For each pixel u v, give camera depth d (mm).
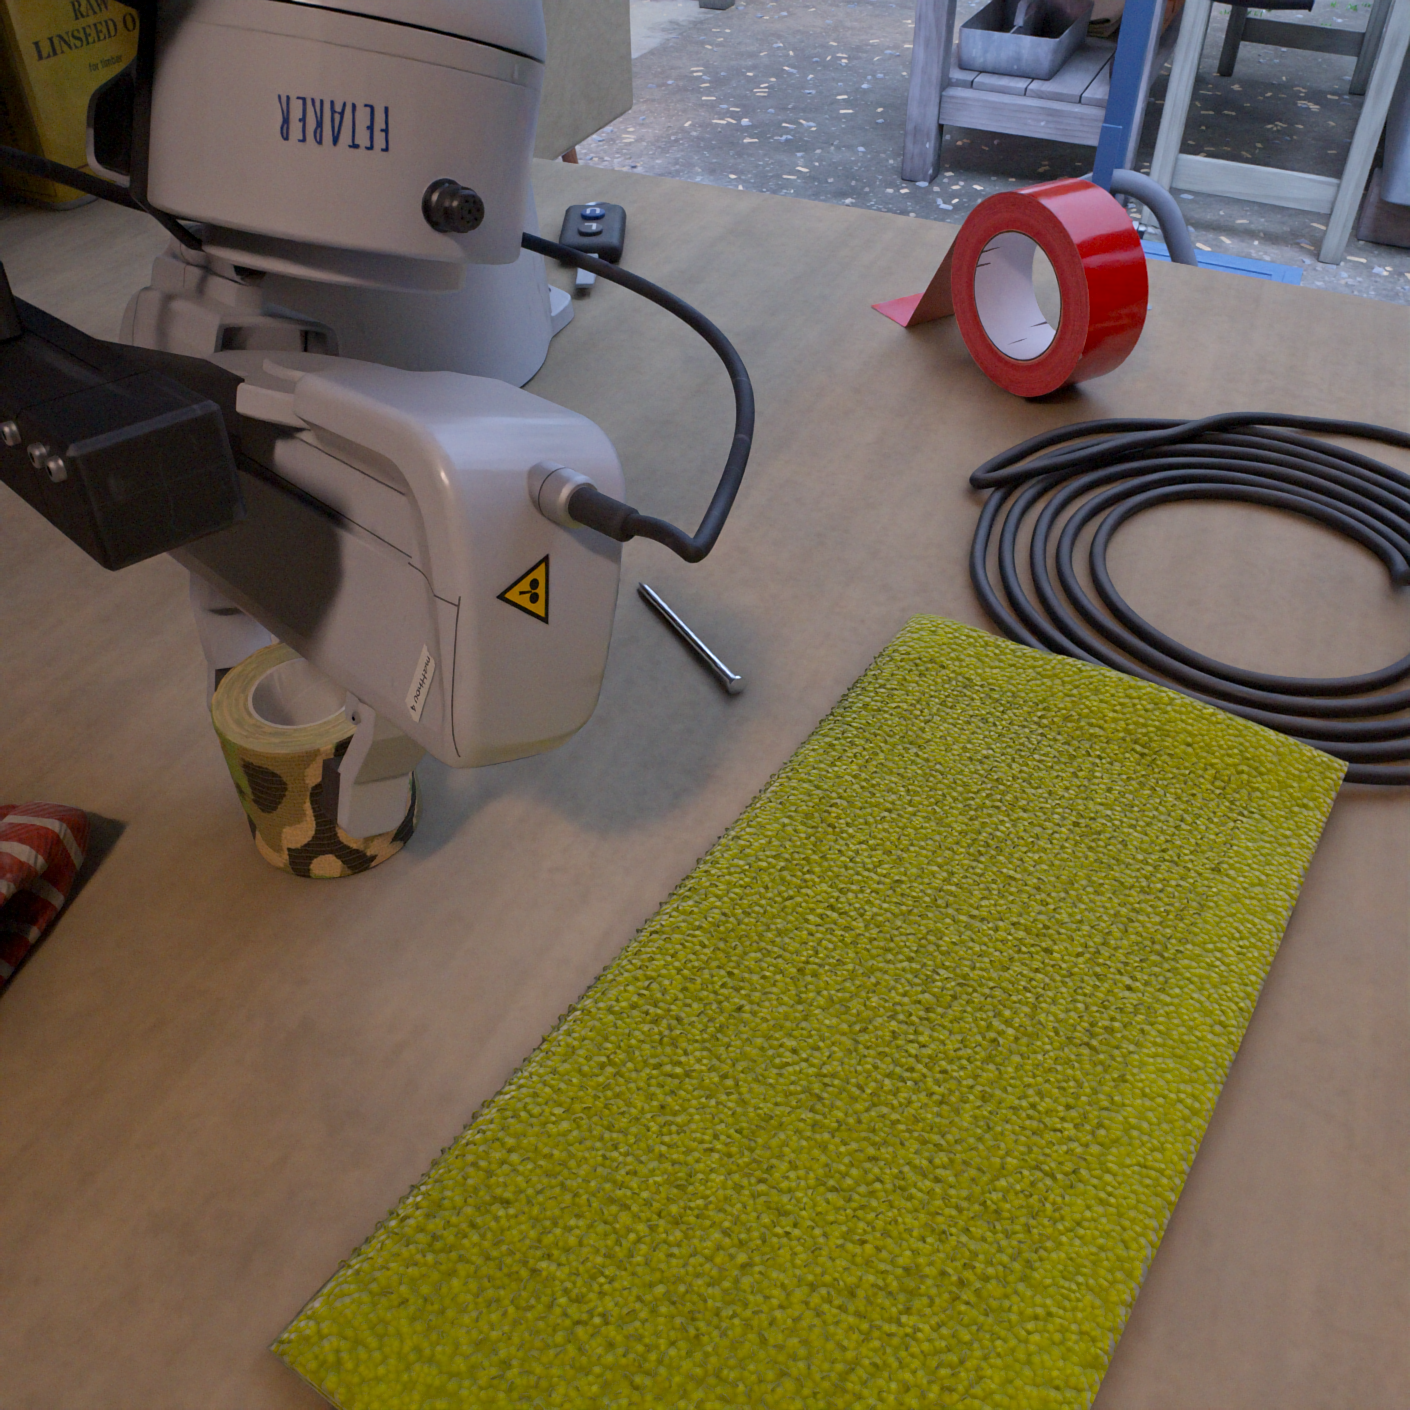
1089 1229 277
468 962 340
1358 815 380
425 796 387
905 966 331
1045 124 2829
